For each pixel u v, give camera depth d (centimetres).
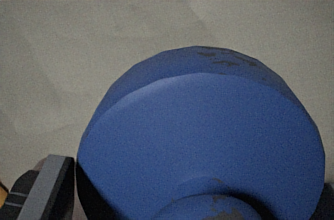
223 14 12.8
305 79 12.8
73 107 19.4
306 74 12.6
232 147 8.8
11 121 23.1
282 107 8.3
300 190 9.3
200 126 8.6
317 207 9.9
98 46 16.2
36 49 18.1
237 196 9.4
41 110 20.8
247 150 8.8
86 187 9.6
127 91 8.5
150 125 8.6
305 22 11.6
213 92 8.2
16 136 23.9
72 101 19.1
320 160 9.0
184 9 13.3
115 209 9.8
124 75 10.2
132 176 9.3
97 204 9.8
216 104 8.3
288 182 9.2
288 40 12.2
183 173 9.1
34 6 16.4
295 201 9.5
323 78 12.4
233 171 9.1
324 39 11.6
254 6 12.1
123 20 14.8
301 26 11.7
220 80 8.1
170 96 8.3
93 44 16.2
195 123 8.5
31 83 19.8
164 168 9.1
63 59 17.6
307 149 8.8
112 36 15.5
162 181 9.3
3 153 26.3
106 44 15.9
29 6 16.6
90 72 17.3
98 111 8.9
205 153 8.9
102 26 15.4
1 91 21.7
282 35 12.2
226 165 9.0
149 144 8.8
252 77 8.3
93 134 8.9
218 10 12.8
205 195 7.4
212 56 9.1
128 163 9.1
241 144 8.7
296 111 8.4
